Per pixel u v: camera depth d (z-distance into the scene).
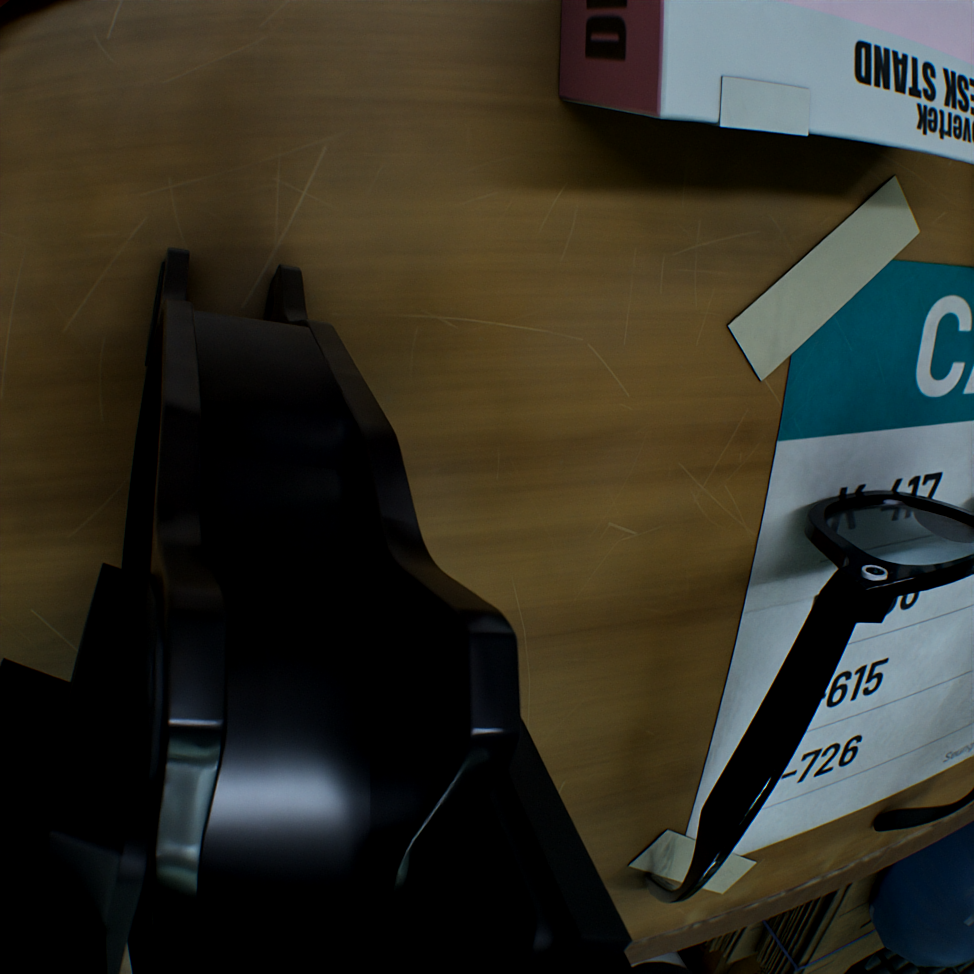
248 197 0.151
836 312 0.204
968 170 0.199
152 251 0.150
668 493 0.211
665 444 0.204
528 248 0.173
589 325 0.185
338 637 0.080
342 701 0.078
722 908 0.313
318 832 0.074
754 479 0.218
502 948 0.065
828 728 0.278
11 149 0.131
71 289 0.147
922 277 0.208
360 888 0.075
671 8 0.119
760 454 0.215
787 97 0.131
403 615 0.073
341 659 0.079
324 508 0.086
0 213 0.136
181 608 0.054
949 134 0.145
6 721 0.063
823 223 0.192
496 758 0.061
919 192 0.197
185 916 0.064
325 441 0.091
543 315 0.180
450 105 0.155
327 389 0.100
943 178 0.197
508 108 0.159
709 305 0.192
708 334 0.195
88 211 0.142
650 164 0.173
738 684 0.250
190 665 0.053
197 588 0.057
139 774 0.058
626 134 0.168
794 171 0.183
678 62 0.124
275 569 0.080
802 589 0.242
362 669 0.080
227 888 0.070
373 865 0.074
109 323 0.152
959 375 0.228
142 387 0.160
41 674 0.072
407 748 0.069
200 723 0.052
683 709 0.247
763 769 0.205
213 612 0.055
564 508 0.203
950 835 1.261
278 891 0.071
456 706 0.062
